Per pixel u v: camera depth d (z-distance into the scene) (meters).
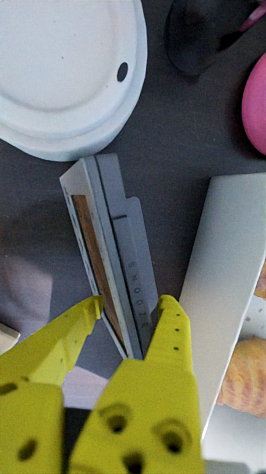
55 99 0.096
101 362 0.189
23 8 0.086
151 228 0.166
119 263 0.075
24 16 0.087
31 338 0.080
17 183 0.139
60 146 0.105
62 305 0.168
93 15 0.091
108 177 0.067
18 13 0.086
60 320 0.090
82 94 0.098
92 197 0.067
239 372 0.170
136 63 0.103
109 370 0.193
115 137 0.144
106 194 0.068
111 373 0.195
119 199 0.070
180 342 0.074
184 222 0.171
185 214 0.169
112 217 0.071
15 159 0.136
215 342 0.135
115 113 0.106
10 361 0.068
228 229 0.137
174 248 0.175
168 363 0.064
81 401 0.196
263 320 0.213
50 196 0.146
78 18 0.090
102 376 0.194
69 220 0.152
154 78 0.140
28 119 0.092
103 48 0.095
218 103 0.152
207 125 0.155
